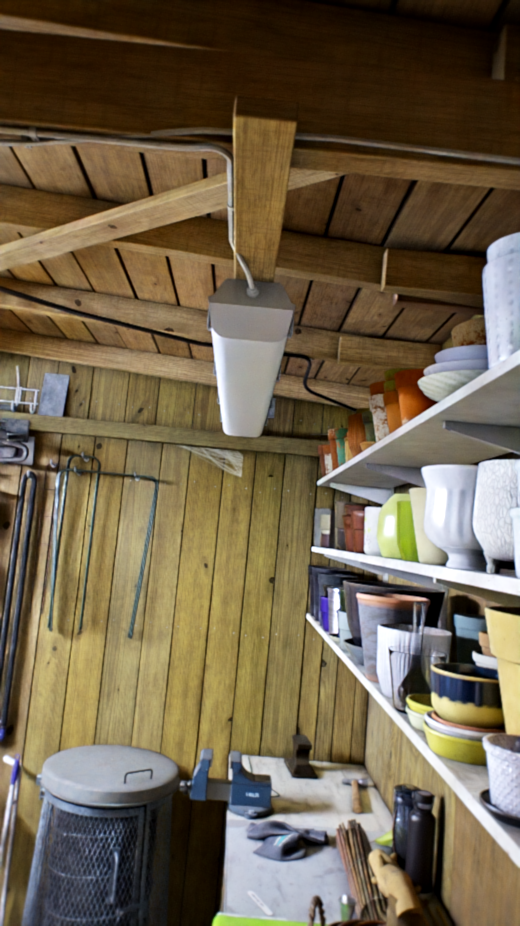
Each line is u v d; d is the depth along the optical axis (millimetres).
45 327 2979
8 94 848
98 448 3115
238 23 956
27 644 3016
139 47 859
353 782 2705
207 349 2909
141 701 3003
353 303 2134
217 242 1674
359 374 2920
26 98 848
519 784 825
